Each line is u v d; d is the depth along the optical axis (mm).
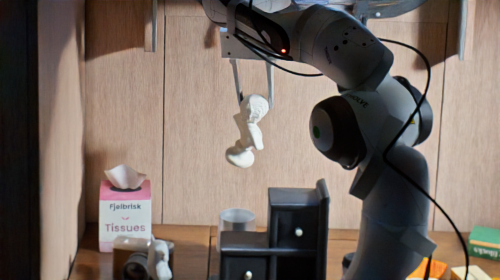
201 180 2459
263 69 2404
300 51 1835
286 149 2444
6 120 1820
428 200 1691
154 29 2300
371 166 1673
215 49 2394
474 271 2209
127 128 2433
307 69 2404
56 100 2001
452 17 2380
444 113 2426
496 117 2428
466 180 2460
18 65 1800
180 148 2443
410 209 1667
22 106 1815
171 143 2440
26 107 1816
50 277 1986
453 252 2370
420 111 1749
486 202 2471
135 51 2395
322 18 1816
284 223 2085
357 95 1728
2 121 1821
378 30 2386
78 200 2348
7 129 1824
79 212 2370
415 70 2405
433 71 2406
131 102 2420
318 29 1803
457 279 2194
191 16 2379
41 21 1816
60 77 2043
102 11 2376
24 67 1801
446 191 2465
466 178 2459
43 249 1899
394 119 1713
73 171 2256
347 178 2458
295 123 2431
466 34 2304
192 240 2393
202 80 2409
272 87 2208
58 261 2080
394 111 1724
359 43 1745
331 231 2462
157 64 2402
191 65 2402
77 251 2354
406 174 1659
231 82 2410
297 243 2093
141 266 2133
